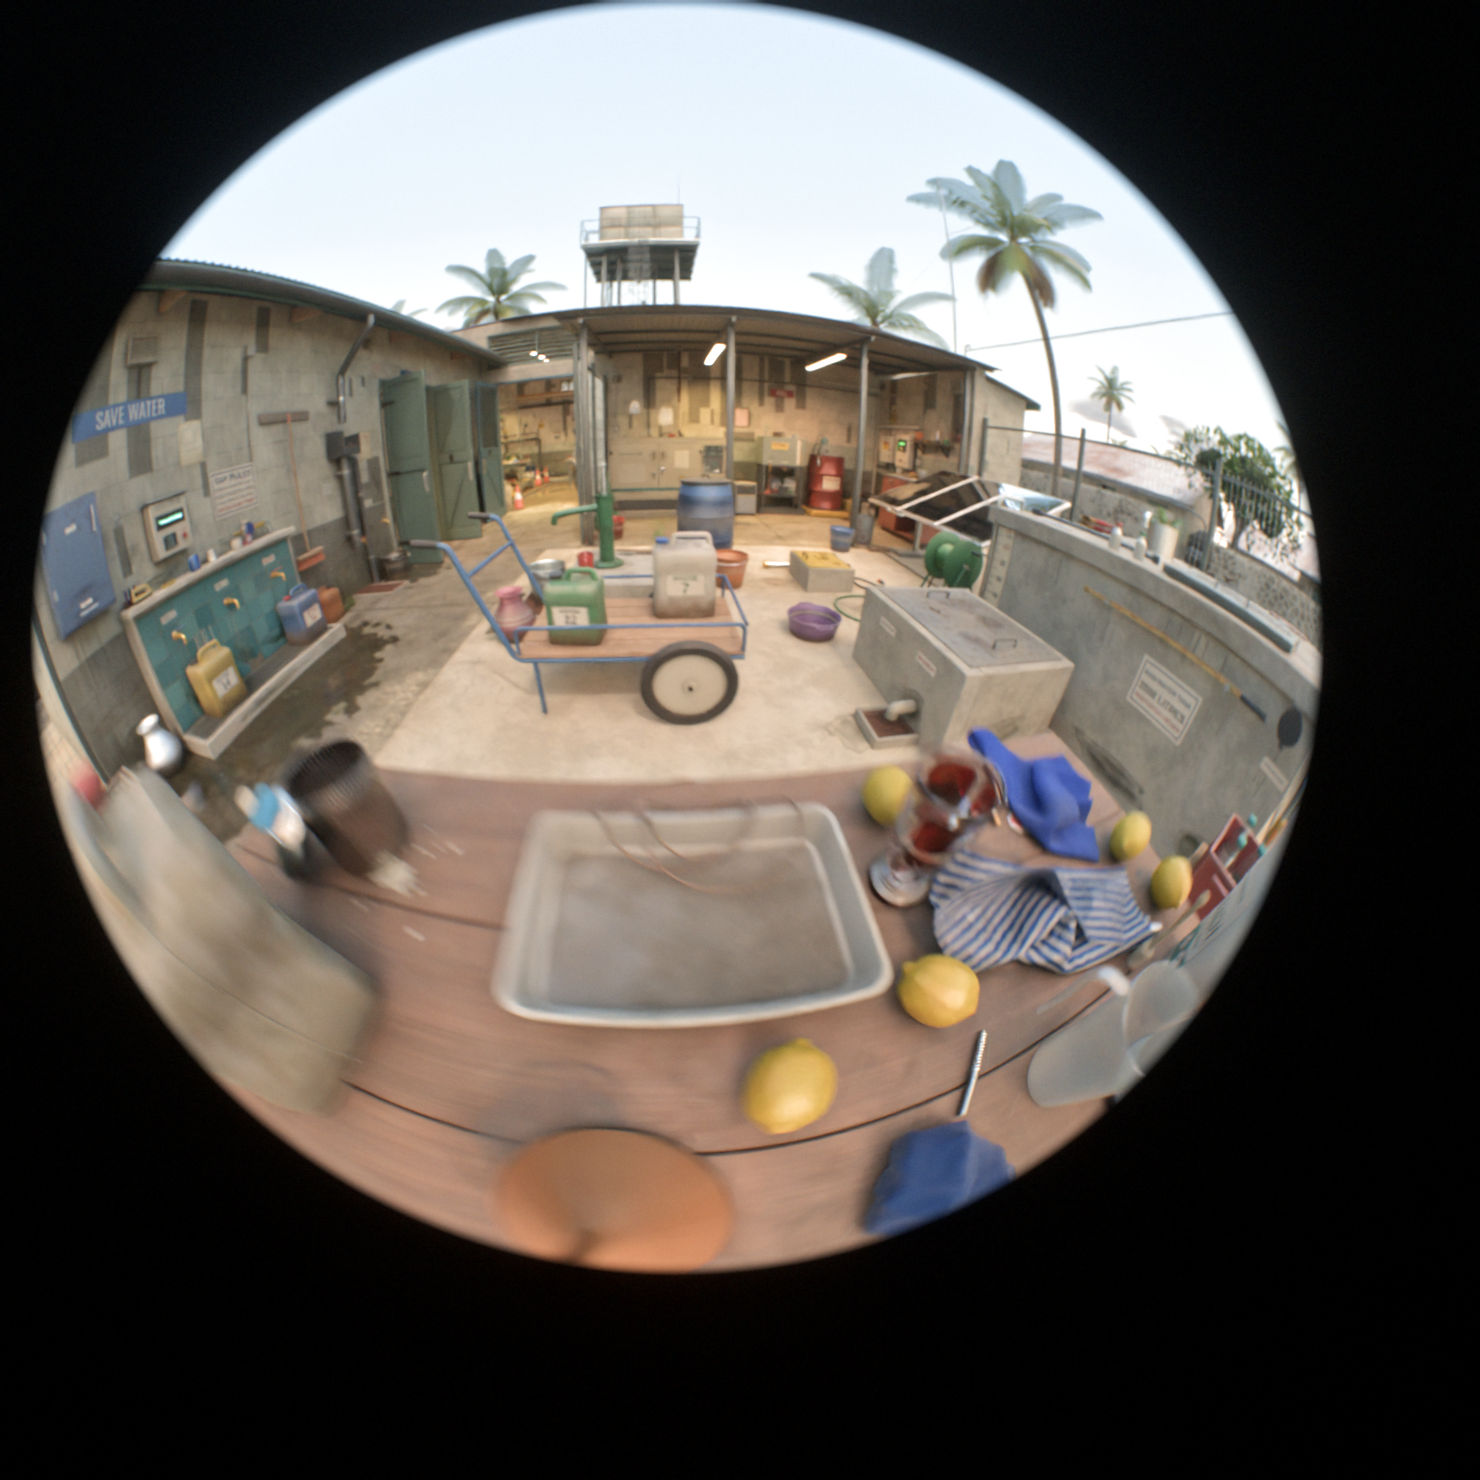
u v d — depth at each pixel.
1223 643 0.553
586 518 4.362
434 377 4.214
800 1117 0.113
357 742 0.312
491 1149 0.096
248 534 1.719
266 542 1.875
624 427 6.202
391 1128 0.084
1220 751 0.527
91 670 0.555
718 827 0.347
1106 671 1.197
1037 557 1.635
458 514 4.966
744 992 0.225
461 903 0.283
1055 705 1.379
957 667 1.322
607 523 2.661
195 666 1.239
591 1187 0.068
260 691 1.647
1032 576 1.687
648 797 0.414
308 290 1.381
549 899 0.295
